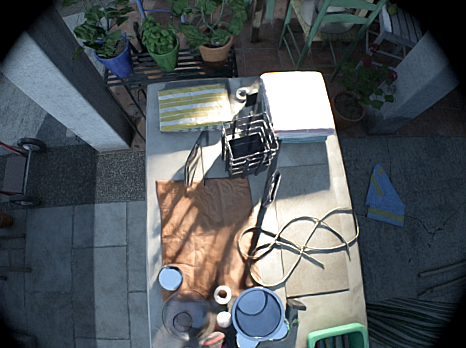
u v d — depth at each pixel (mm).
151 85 782
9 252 1266
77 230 1452
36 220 1461
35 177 1529
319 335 548
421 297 1372
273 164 721
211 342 558
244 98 763
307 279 643
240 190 701
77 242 1434
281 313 496
